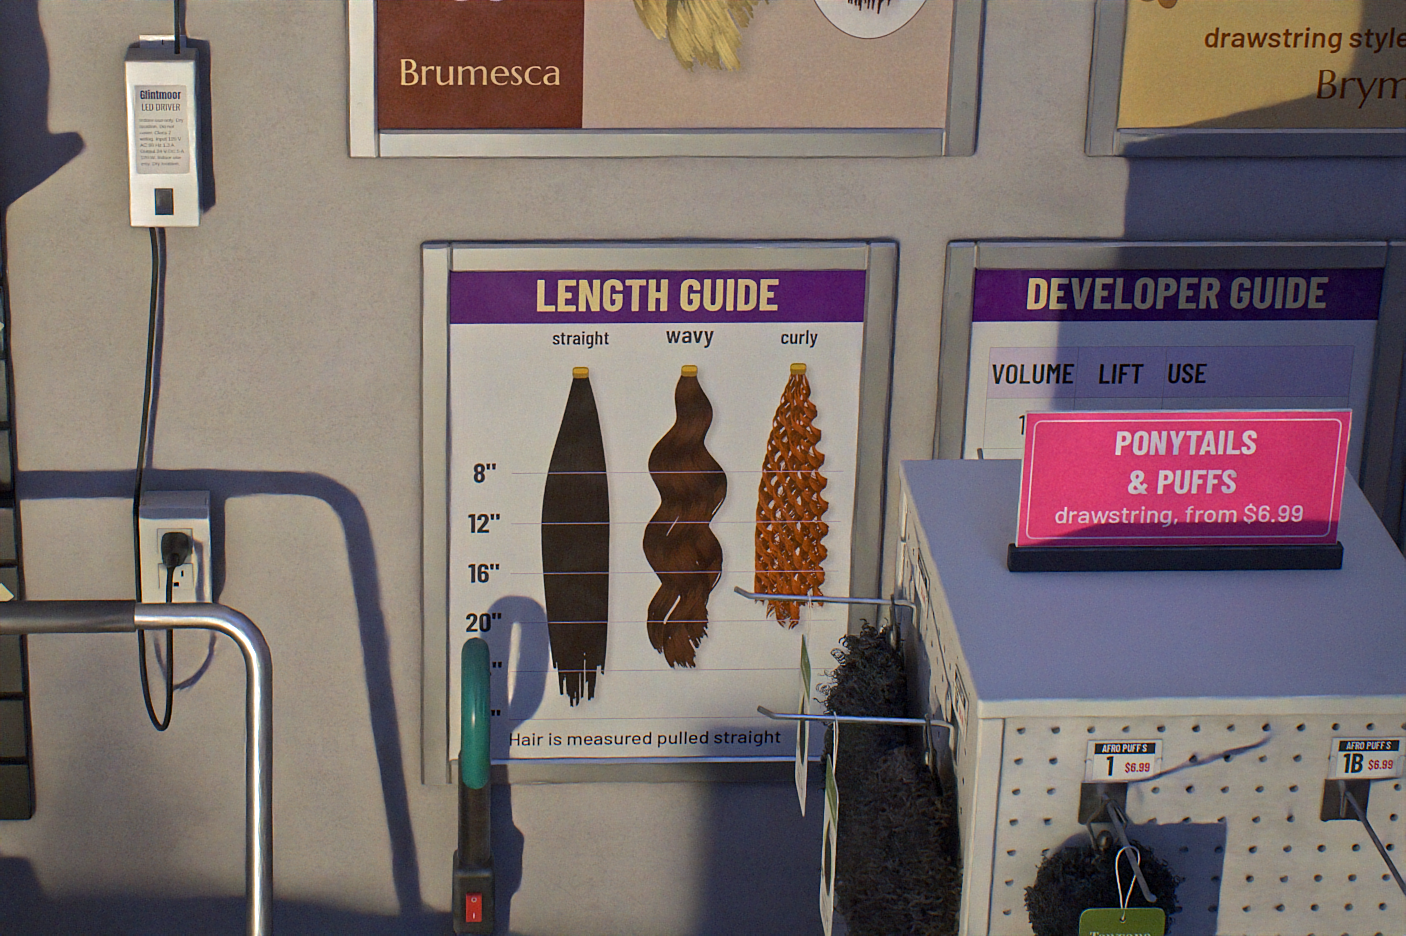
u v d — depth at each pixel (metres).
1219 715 2.088
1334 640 2.158
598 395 2.922
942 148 2.843
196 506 2.906
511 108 2.817
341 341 2.896
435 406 2.910
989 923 2.143
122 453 2.926
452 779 3.052
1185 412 2.212
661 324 2.899
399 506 2.959
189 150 2.782
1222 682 2.101
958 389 2.929
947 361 2.918
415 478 2.950
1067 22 2.819
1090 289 2.907
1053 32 2.822
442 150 2.821
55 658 2.999
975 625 2.171
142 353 2.891
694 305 2.894
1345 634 2.167
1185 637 2.159
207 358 2.896
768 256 2.872
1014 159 2.864
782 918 3.142
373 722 3.041
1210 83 2.840
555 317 2.891
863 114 2.835
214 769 3.051
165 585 2.930
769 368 2.920
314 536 2.966
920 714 2.353
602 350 2.905
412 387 2.916
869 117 2.836
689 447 2.945
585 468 2.948
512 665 3.019
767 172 2.857
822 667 3.036
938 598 2.270
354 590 2.989
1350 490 2.383
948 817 2.179
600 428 2.934
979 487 2.378
